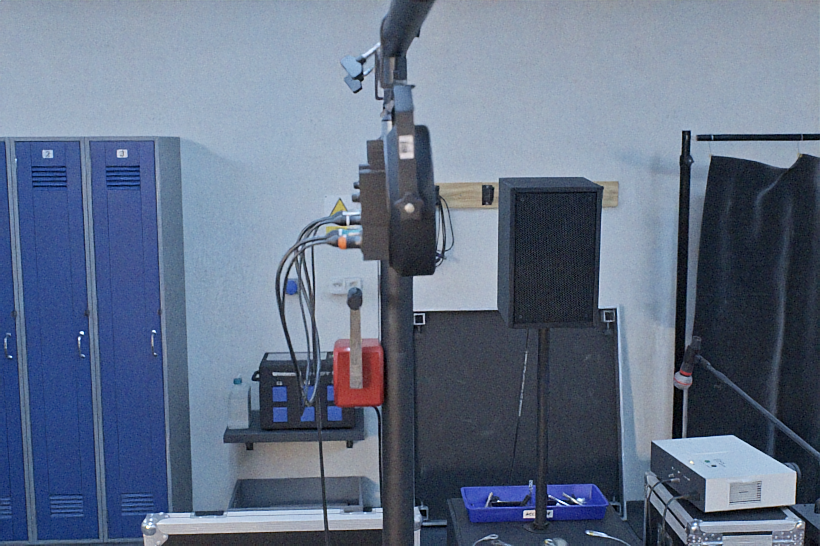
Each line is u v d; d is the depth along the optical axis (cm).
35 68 447.4
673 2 458.7
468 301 471.9
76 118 451.2
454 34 455.3
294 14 450.3
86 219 407.8
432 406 465.5
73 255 409.4
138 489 423.8
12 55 446.1
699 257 448.7
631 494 488.9
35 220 406.8
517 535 290.9
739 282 450.2
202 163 456.8
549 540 285.3
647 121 465.3
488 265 470.2
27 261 408.8
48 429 418.4
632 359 479.9
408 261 147.2
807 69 466.1
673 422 456.0
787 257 450.8
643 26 459.4
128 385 417.8
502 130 462.2
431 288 470.1
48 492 421.9
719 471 288.9
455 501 318.5
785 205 444.7
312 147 458.6
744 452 306.1
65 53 447.2
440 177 463.5
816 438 462.0
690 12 459.8
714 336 451.9
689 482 292.5
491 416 466.6
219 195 459.1
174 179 439.5
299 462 477.8
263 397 434.4
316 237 159.2
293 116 456.3
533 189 264.2
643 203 470.3
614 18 458.3
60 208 406.7
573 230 267.2
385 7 452.1
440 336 468.4
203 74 451.7
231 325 467.3
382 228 147.2
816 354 456.5
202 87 452.4
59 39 446.3
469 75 458.1
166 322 417.2
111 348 415.3
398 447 178.6
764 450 460.5
